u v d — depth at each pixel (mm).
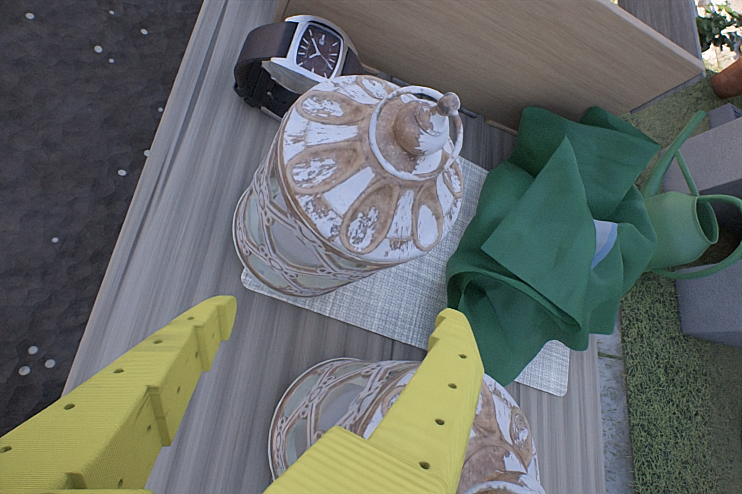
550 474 274
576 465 285
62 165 283
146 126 307
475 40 259
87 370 184
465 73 287
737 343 1306
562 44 254
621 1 336
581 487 282
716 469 1178
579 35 246
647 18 309
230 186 233
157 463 186
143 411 78
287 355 222
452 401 80
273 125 254
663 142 1529
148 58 324
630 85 279
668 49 248
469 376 87
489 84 294
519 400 279
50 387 245
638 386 1130
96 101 302
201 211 223
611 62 262
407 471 54
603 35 244
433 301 269
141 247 206
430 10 243
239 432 203
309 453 54
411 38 264
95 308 193
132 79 314
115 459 69
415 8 243
